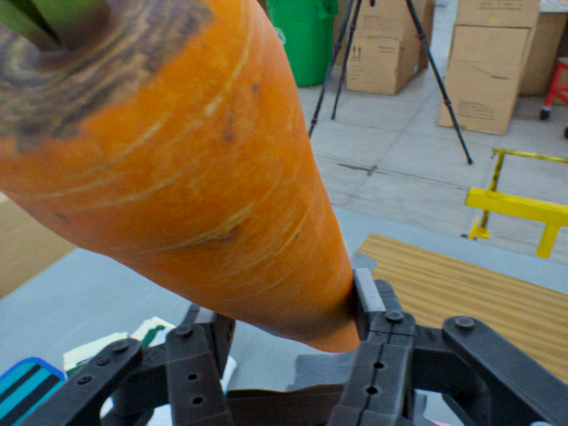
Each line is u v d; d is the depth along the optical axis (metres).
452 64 2.603
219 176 0.070
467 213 2.019
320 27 3.390
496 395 0.102
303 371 0.503
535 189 2.147
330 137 2.795
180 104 0.062
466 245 0.702
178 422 0.090
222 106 0.066
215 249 0.083
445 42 4.506
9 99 0.065
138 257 0.085
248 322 0.131
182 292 0.107
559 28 2.868
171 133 0.062
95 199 0.066
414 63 3.600
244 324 0.596
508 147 2.526
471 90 2.624
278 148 0.078
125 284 0.678
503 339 0.114
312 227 0.104
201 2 0.065
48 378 0.541
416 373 0.125
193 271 0.089
